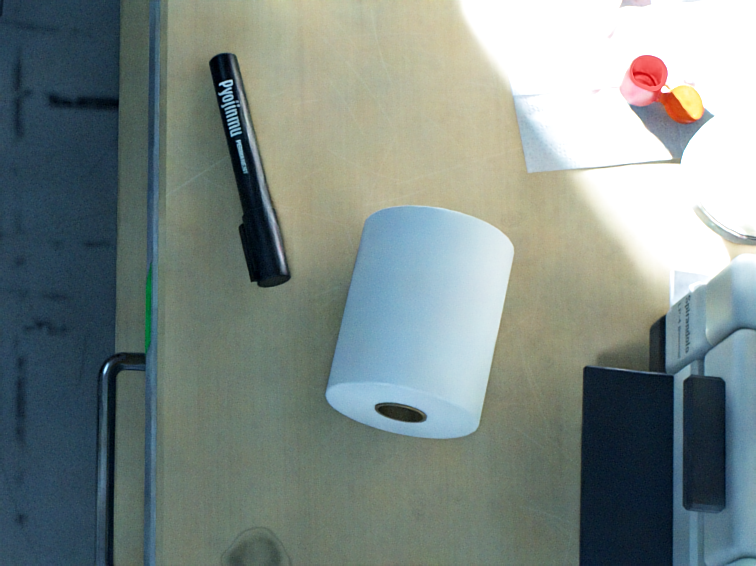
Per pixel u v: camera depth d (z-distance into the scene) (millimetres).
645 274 1147
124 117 1896
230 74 1140
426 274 1046
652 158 1166
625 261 1148
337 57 1168
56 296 2059
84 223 2083
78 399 2031
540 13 1185
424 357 1033
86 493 2005
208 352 1112
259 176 1125
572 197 1156
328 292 1128
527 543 1098
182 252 1127
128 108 1899
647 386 1075
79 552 1988
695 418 995
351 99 1161
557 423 1118
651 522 1055
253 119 1152
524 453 1111
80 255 2073
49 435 2018
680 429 1061
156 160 1144
